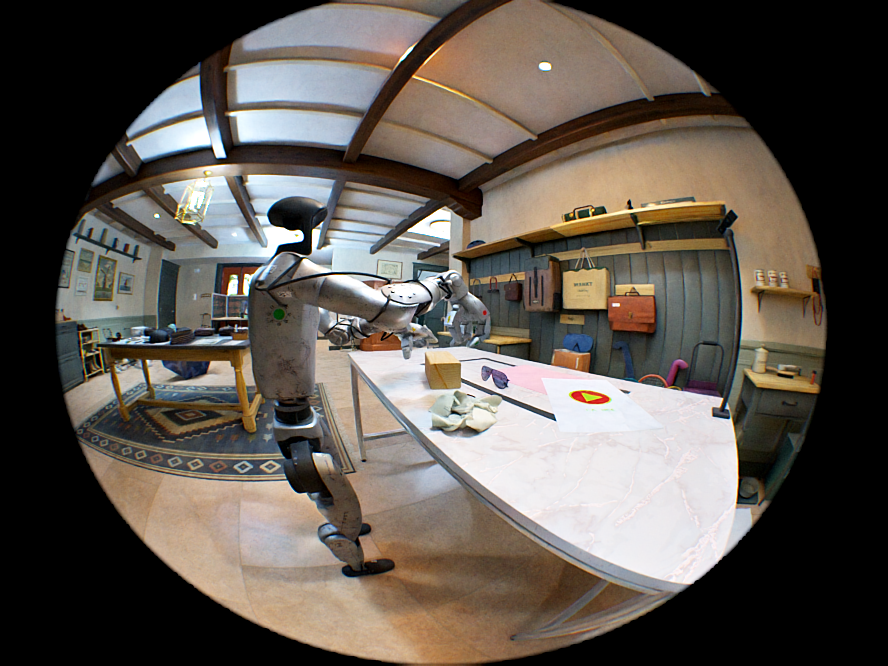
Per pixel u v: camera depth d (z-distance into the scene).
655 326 1.075
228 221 2.601
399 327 0.361
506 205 2.190
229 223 2.689
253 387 2.161
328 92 0.760
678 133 0.505
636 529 0.101
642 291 1.168
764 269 0.345
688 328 0.897
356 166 1.694
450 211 2.869
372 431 1.631
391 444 1.462
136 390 0.968
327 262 6.448
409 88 0.855
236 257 3.770
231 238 3.409
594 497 0.184
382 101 0.879
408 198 2.813
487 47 0.407
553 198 1.701
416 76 0.714
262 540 0.388
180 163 0.680
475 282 2.648
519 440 0.364
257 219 2.795
